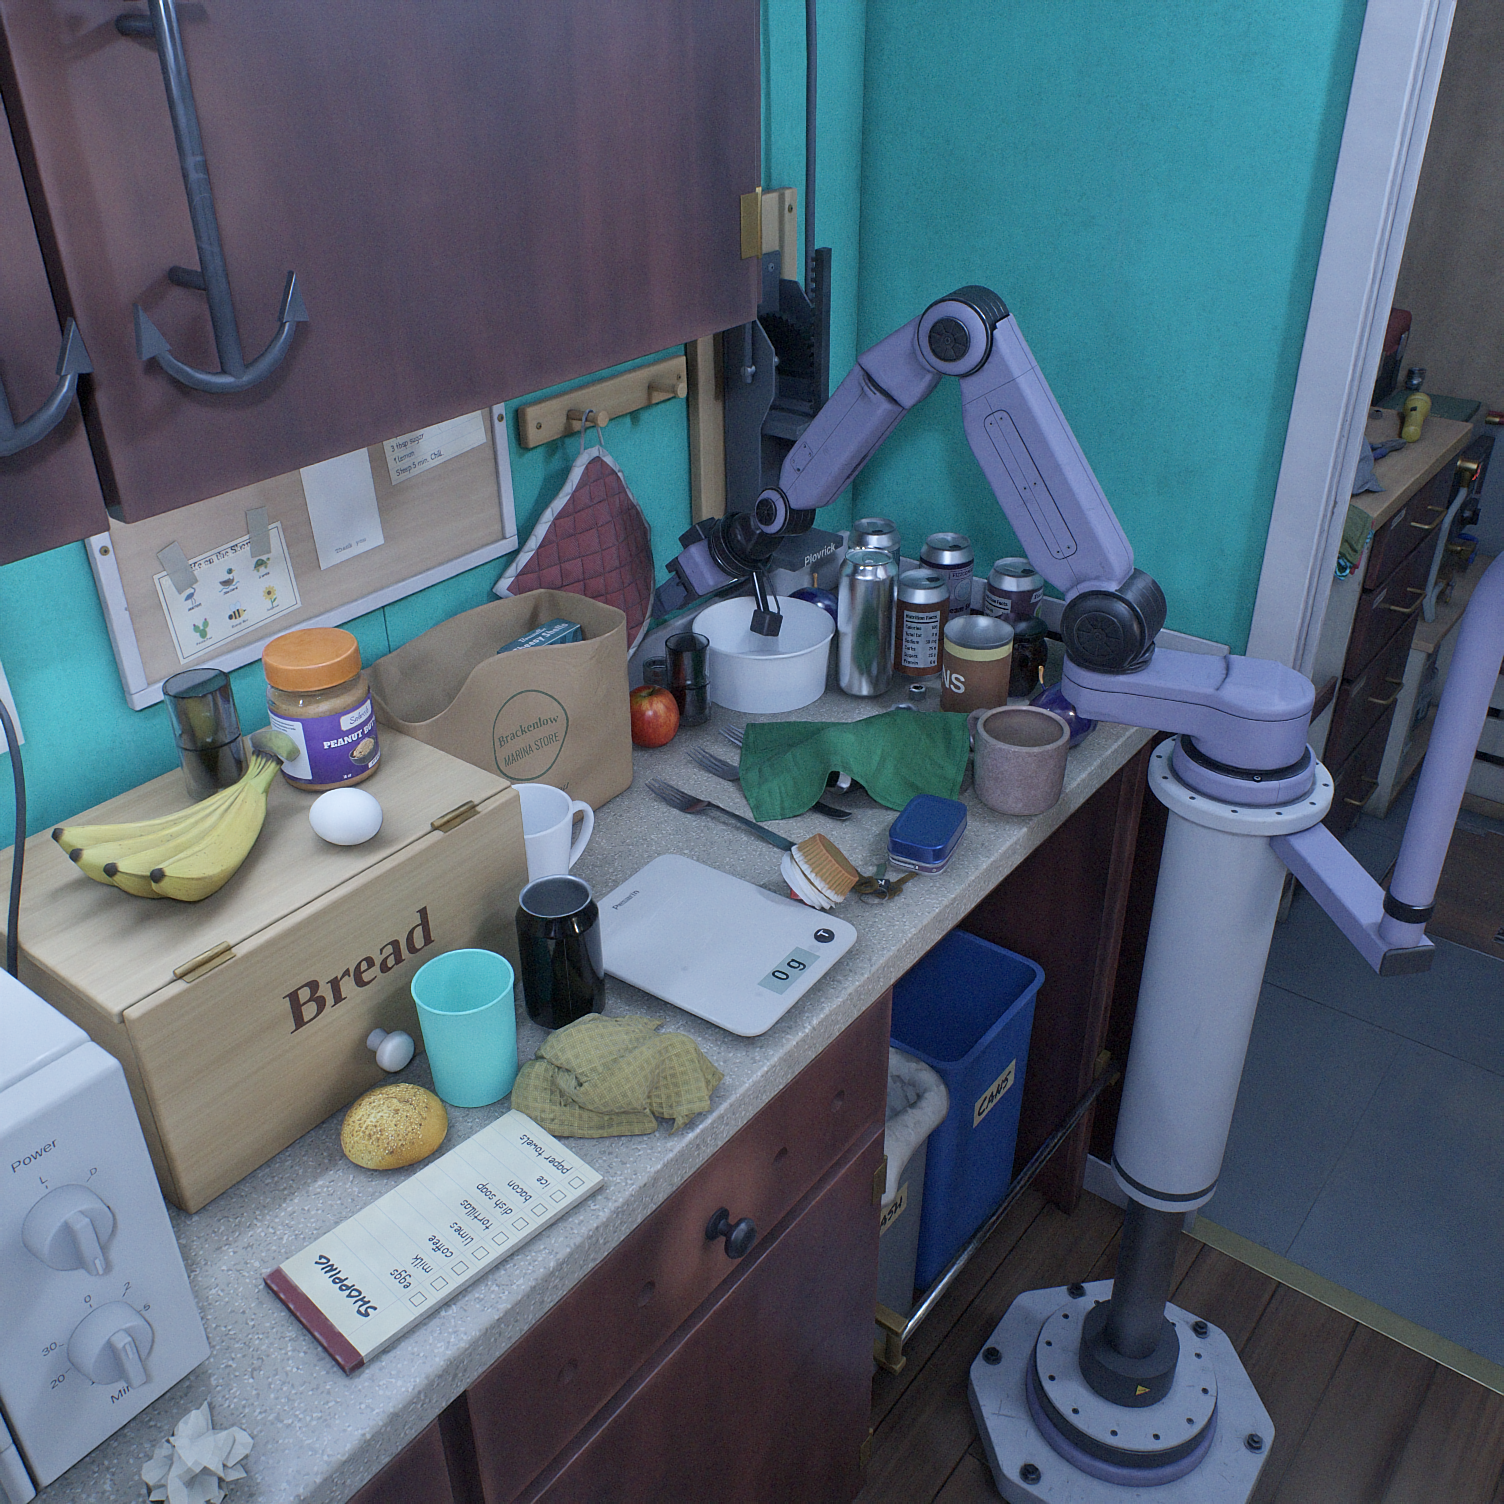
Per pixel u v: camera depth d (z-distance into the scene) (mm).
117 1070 752
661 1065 1055
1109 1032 2007
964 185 1620
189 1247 966
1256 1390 1863
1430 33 1287
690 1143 1050
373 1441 850
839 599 1590
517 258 867
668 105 929
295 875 1023
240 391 703
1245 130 1412
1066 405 1654
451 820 1084
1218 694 1259
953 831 1335
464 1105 1074
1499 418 2975
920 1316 1609
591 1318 1033
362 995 1052
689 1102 1057
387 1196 991
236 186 708
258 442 762
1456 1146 2227
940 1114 1705
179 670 1149
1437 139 2930
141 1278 810
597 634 1399
